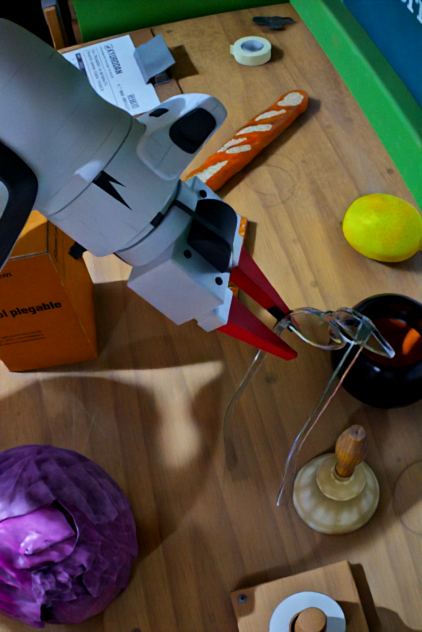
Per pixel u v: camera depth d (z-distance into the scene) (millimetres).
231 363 702
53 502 485
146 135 408
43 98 367
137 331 732
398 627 547
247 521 616
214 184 807
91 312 725
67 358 707
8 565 461
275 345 513
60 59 381
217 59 965
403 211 697
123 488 643
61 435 677
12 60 354
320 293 736
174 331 728
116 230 417
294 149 851
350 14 179
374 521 603
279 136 866
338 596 555
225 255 449
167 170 415
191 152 423
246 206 808
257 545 603
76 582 474
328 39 187
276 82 925
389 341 685
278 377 689
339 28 176
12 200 369
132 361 714
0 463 512
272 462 644
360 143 849
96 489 513
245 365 700
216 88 928
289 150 851
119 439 670
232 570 593
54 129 375
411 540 589
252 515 619
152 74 930
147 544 612
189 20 1031
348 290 735
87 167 391
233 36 995
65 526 475
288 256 765
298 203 804
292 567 589
